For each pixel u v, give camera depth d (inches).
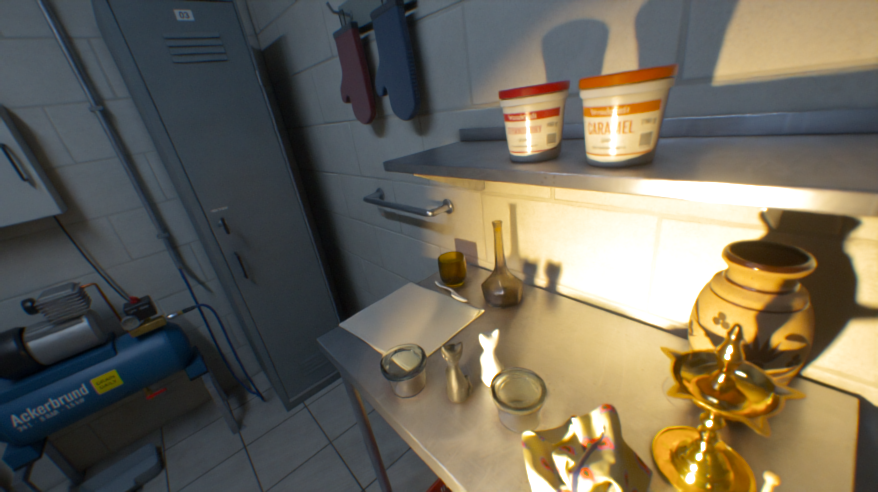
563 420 21.21
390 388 25.65
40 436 49.09
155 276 63.55
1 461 55.53
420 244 50.23
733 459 17.63
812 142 16.10
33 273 53.28
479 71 31.24
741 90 18.96
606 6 22.16
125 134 56.68
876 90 15.66
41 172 49.97
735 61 18.69
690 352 16.98
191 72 46.86
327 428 63.61
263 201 56.56
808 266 15.44
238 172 53.24
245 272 55.67
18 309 53.06
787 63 17.33
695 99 20.59
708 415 16.06
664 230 24.69
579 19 23.60
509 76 29.19
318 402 69.73
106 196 56.83
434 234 46.58
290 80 62.07
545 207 31.54
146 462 62.39
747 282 16.92
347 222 67.42
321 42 49.40
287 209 59.41
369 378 26.92
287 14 53.75
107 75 53.88
